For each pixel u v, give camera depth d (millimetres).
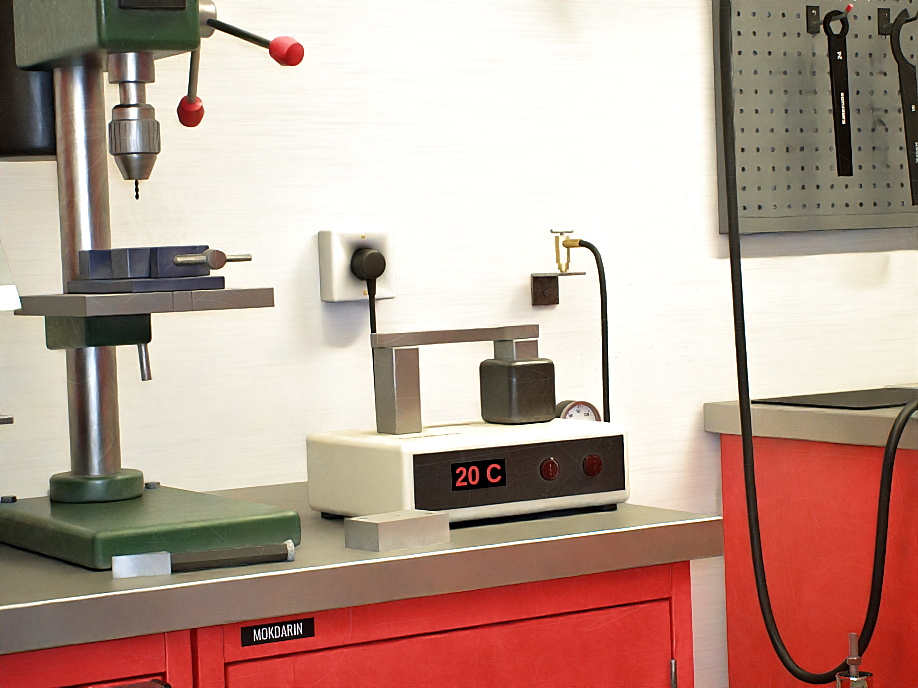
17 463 2282
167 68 2366
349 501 2037
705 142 2765
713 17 2763
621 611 1990
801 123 2821
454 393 2570
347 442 2037
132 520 1856
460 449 1976
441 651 1887
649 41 2715
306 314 2462
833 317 2885
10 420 1679
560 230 2590
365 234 2460
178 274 1850
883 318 2933
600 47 2675
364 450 2006
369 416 2508
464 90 2570
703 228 2766
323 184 2471
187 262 1772
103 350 2019
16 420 2280
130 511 1924
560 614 1962
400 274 2527
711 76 2769
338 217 2482
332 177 2477
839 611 2579
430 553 1833
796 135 2817
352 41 2488
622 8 2692
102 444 2020
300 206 2456
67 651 1702
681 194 2746
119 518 1874
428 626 1879
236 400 2417
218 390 2405
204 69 2389
